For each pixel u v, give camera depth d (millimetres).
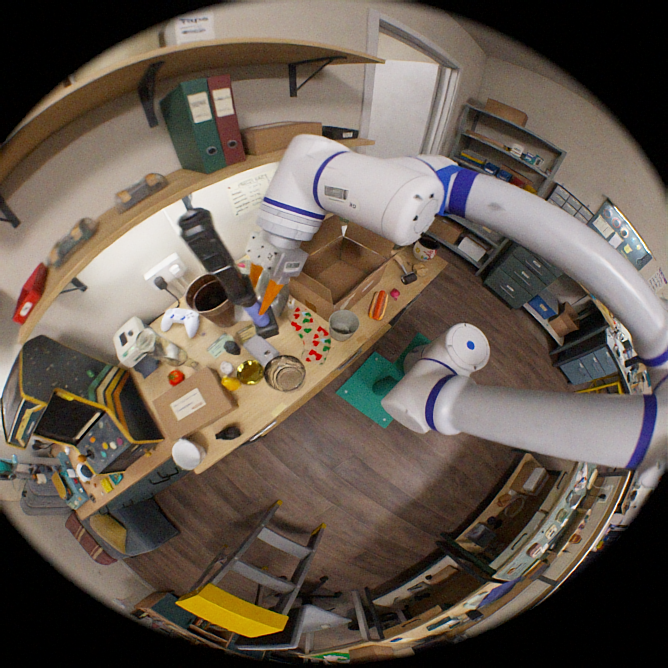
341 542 866
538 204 134
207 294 648
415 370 526
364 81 351
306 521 963
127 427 417
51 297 189
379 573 664
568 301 1339
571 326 1201
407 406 447
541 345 1540
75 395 295
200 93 137
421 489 1054
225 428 508
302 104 391
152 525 636
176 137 253
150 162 302
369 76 324
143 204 279
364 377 1441
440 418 369
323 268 771
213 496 1015
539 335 1595
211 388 527
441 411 369
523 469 856
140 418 510
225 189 547
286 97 340
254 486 1084
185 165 343
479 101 589
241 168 330
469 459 1126
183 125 203
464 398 347
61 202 177
